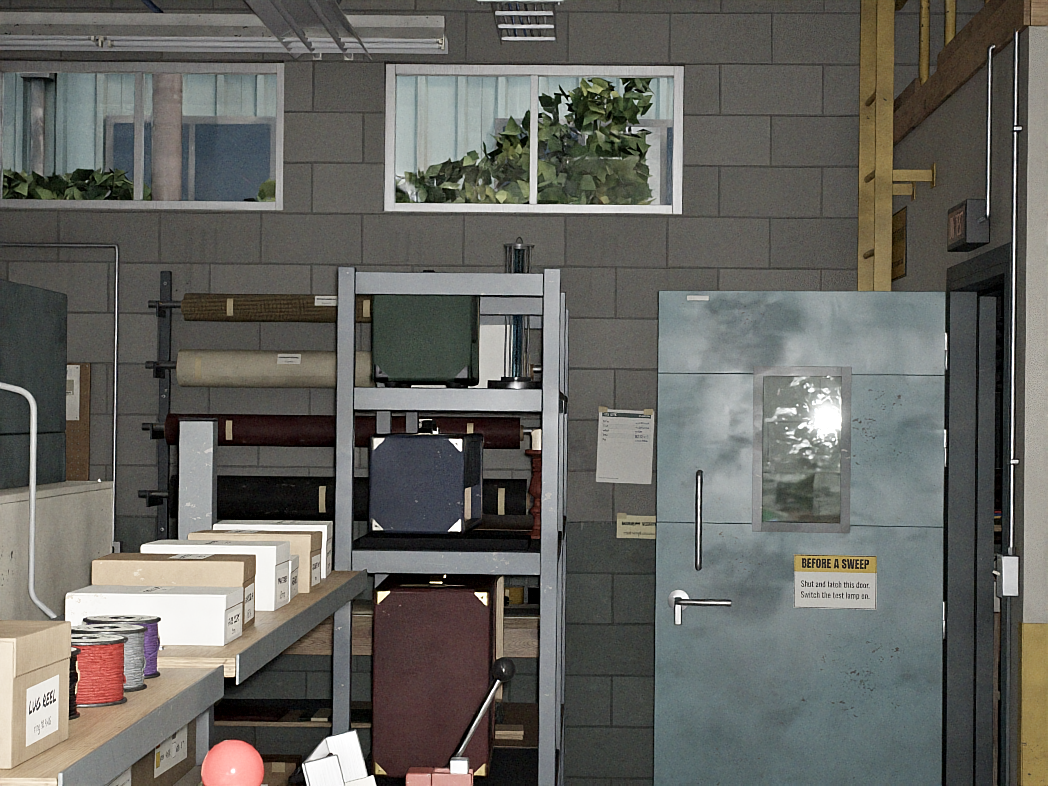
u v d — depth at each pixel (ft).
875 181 24.575
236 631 8.767
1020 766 19.251
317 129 28.863
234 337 28.867
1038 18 19.237
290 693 28.799
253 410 28.850
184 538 12.697
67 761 5.663
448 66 29.052
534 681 28.709
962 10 28.637
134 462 28.888
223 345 28.870
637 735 28.664
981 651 23.019
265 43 25.640
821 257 28.657
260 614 9.851
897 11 28.661
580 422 28.726
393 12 28.850
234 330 28.868
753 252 28.683
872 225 26.075
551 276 16.772
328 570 12.253
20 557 10.736
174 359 28.887
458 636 17.851
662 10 28.749
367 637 26.589
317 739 28.783
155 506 28.875
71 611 8.526
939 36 28.642
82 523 12.030
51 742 5.882
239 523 12.152
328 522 12.331
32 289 11.809
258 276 28.866
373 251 28.826
